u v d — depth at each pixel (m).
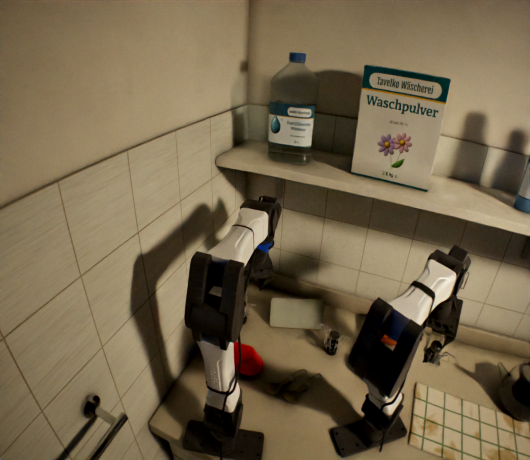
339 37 0.812
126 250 0.580
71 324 0.473
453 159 0.815
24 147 0.356
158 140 0.610
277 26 0.860
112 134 0.502
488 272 0.892
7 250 0.350
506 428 0.719
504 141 0.747
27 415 0.401
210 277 0.532
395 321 0.495
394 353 0.462
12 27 0.302
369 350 0.492
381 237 0.990
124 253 0.576
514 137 0.732
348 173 0.791
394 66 0.789
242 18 0.843
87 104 0.439
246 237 0.582
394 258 1.000
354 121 0.883
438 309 0.678
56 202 0.413
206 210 0.859
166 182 0.664
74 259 0.463
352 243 1.037
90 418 0.539
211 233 0.913
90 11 0.400
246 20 0.868
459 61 0.720
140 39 0.510
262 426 0.753
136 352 0.659
